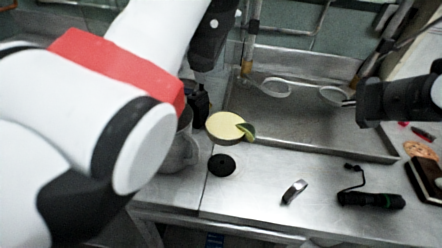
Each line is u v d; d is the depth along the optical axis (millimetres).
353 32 789
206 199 429
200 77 429
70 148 124
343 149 532
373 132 638
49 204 108
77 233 126
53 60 144
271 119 636
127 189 140
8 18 924
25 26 899
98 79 144
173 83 181
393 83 393
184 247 953
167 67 189
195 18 205
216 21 300
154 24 175
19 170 104
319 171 513
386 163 548
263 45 834
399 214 448
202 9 211
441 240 415
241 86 744
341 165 535
